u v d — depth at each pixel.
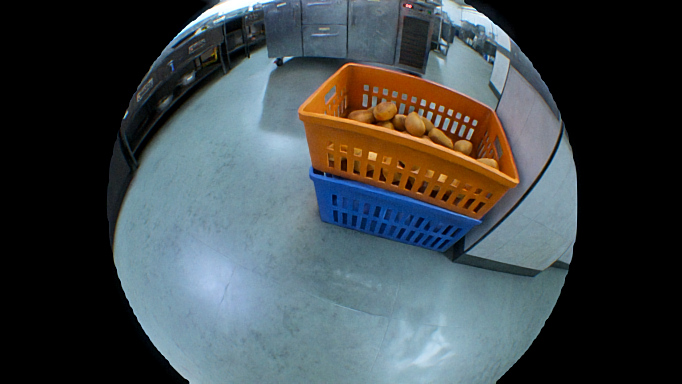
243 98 1.405
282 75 1.607
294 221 0.841
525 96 0.307
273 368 0.521
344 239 0.804
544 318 0.436
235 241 0.786
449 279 0.708
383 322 0.635
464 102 0.556
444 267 0.736
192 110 1.422
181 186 0.938
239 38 2.031
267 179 0.953
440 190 0.486
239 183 0.942
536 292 0.591
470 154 0.656
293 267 0.741
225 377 0.448
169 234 0.777
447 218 0.571
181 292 0.633
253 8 1.721
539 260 0.516
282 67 1.738
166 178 0.977
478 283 0.686
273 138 1.107
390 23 1.068
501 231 0.488
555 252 0.422
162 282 0.635
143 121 1.097
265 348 0.565
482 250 0.606
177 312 0.574
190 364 0.423
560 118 0.128
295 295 0.686
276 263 0.747
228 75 1.807
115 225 0.731
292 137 1.107
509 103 0.426
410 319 0.636
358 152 0.536
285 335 0.602
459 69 2.070
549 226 0.363
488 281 0.685
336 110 0.643
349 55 1.448
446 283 0.701
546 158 0.250
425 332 0.603
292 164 1.000
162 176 0.989
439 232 0.648
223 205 0.876
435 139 0.603
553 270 0.623
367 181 0.563
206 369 0.443
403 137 0.392
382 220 0.693
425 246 0.762
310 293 0.692
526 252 0.515
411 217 0.849
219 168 0.998
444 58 2.299
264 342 0.578
